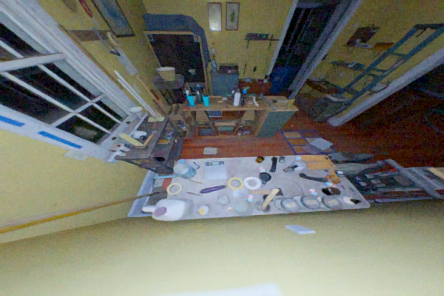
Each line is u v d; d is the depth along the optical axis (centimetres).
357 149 198.2
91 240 44.3
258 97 166.8
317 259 23.8
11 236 49.4
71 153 70.5
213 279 19.6
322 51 220.9
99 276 22.1
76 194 72.0
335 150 195.7
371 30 171.0
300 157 93.9
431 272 18.5
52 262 28.6
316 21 275.5
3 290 19.7
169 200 55.0
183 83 186.9
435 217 50.2
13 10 56.7
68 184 68.6
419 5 137.5
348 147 201.3
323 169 90.7
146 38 147.5
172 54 164.8
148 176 139.8
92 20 88.2
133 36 132.1
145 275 21.6
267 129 191.2
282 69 304.5
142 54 146.5
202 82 207.0
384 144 208.1
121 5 117.4
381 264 21.1
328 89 219.1
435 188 101.7
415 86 355.0
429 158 186.2
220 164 89.8
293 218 63.7
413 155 190.3
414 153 193.5
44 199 59.1
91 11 87.9
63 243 42.6
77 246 38.7
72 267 25.8
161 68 164.2
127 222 79.7
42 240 47.9
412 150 198.4
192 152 187.8
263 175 85.9
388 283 16.8
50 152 62.2
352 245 28.9
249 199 70.2
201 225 59.0
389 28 162.0
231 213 68.0
